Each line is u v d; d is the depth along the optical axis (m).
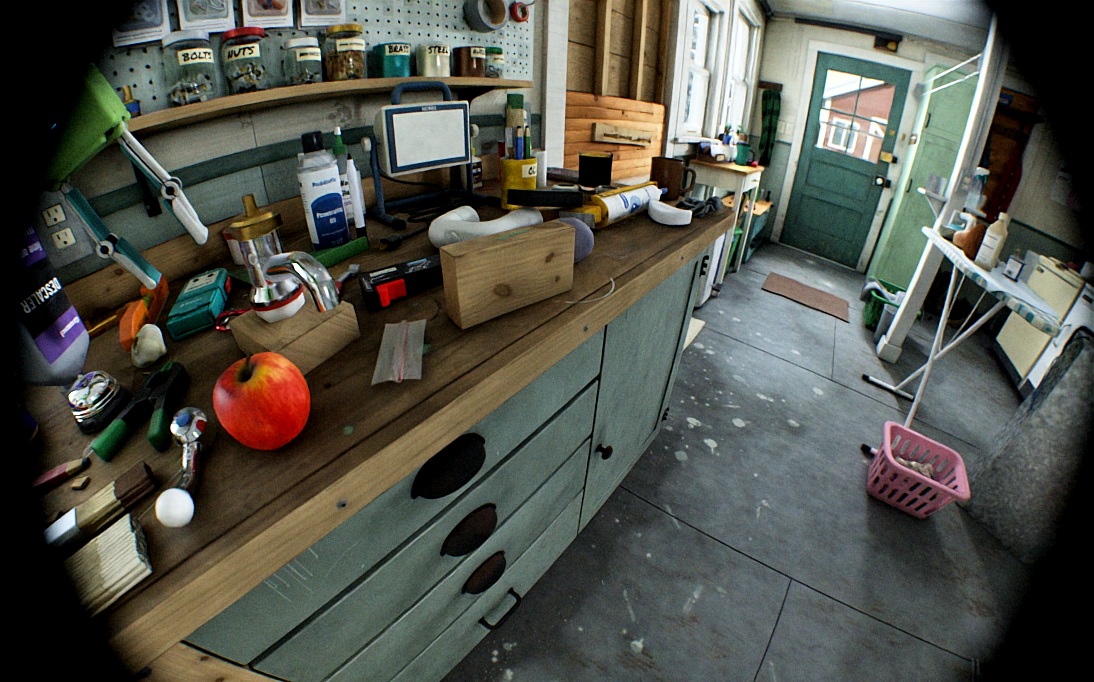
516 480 0.515
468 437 0.382
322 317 0.295
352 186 0.484
